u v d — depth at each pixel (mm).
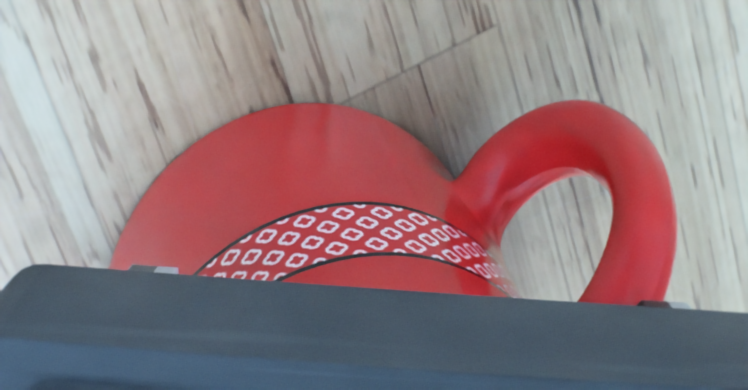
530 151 269
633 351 148
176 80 275
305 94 283
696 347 150
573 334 152
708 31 300
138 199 282
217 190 262
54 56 268
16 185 275
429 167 277
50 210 278
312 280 231
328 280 230
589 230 310
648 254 232
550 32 291
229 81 278
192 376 140
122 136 277
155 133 278
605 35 294
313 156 263
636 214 236
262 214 250
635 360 146
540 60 293
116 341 142
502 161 272
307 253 238
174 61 274
